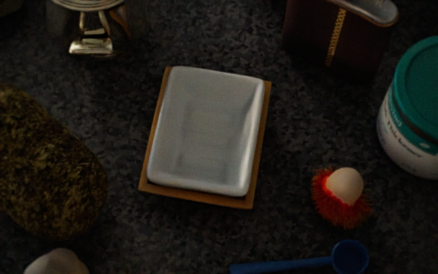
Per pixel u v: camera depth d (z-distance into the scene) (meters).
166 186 0.618
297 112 0.691
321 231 0.638
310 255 0.629
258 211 0.646
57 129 0.601
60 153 0.583
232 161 0.640
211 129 0.657
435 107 0.600
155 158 0.614
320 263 0.611
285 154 0.671
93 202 0.589
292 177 0.661
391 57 0.720
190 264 0.624
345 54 0.672
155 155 0.615
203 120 0.660
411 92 0.606
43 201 0.572
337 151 0.673
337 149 0.674
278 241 0.634
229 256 0.627
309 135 0.680
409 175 0.663
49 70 0.709
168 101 0.640
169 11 0.742
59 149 0.585
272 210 0.647
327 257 0.613
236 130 0.656
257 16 0.740
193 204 0.648
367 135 0.681
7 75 0.706
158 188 0.616
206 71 0.653
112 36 0.662
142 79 0.705
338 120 0.688
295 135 0.680
